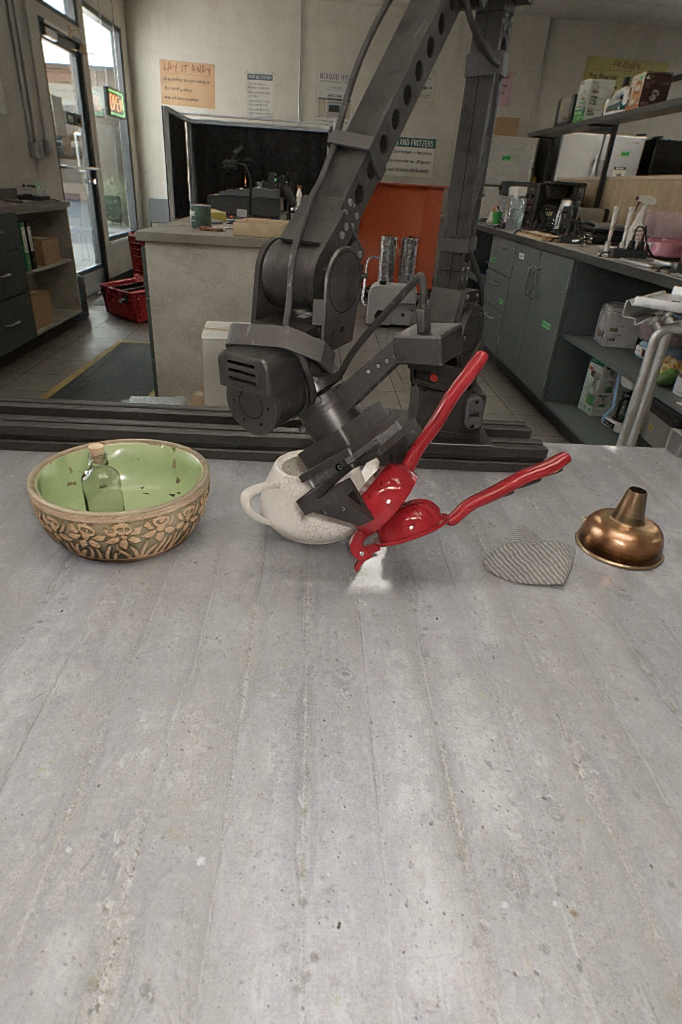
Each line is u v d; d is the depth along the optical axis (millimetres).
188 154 6404
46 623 536
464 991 307
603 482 870
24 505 718
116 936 320
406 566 648
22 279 3787
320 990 304
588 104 3907
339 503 531
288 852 365
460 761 431
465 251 734
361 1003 300
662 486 869
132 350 4240
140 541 599
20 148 4355
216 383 2210
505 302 4054
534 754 440
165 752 424
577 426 3012
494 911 342
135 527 586
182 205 6246
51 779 400
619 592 628
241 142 6418
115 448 723
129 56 6637
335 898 344
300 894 344
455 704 478
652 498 832
